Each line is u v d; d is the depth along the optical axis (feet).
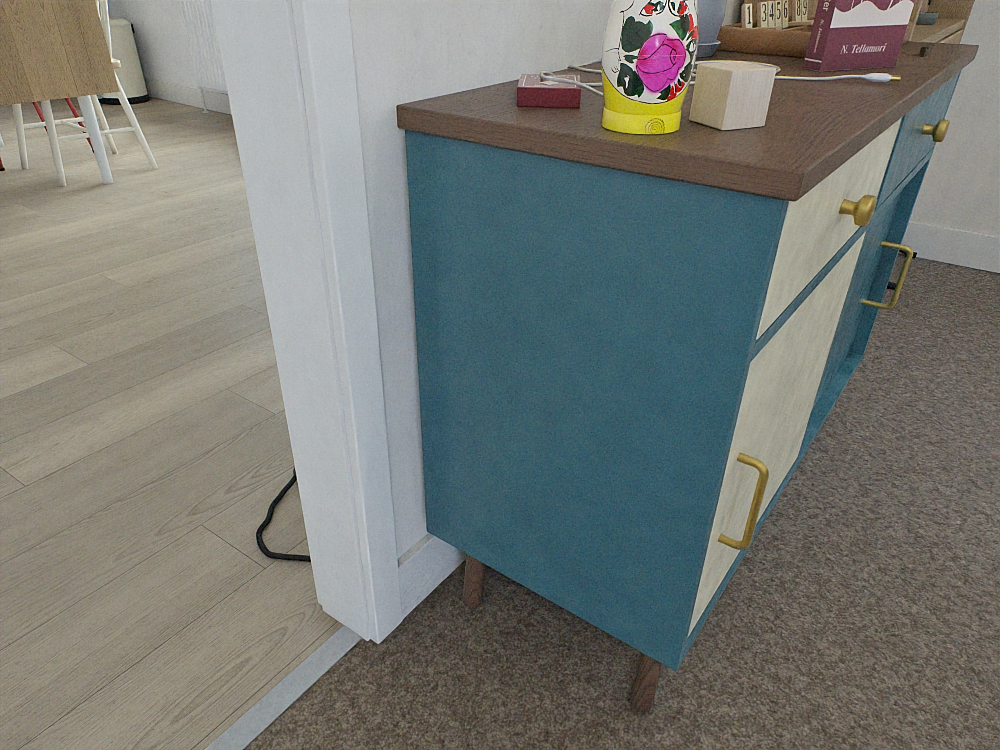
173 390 5.493
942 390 5.646
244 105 2.360
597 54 3.521
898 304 7.011
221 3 2.219
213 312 6.664
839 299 3.291
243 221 8.860
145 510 4.332
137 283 7.198
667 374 2.269
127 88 14.756
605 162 2.051
